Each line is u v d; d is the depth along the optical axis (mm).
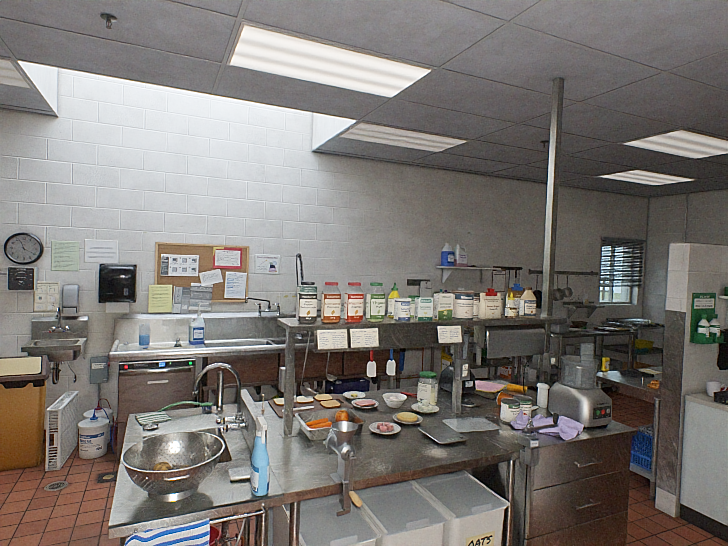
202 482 1773
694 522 3217
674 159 4948
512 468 2238
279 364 4447
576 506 2361
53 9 2308
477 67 2790
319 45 2566
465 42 2481
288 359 2247
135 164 4441
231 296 4855
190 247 4669
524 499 2275
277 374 4511
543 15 2187
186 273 4664
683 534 3103
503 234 6356
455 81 3018
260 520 1733
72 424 3996
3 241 4042
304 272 5191
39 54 2851
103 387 4410
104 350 4399
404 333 2381
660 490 3402
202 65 2917
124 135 4392
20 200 4079
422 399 2815
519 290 2948
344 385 4792
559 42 2444
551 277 2940
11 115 4028
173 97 4555
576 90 3099
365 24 2330
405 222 5705
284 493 1716
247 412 2154
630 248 7396
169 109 4544
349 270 5419
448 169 5905
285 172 5052
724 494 3051
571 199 6862
